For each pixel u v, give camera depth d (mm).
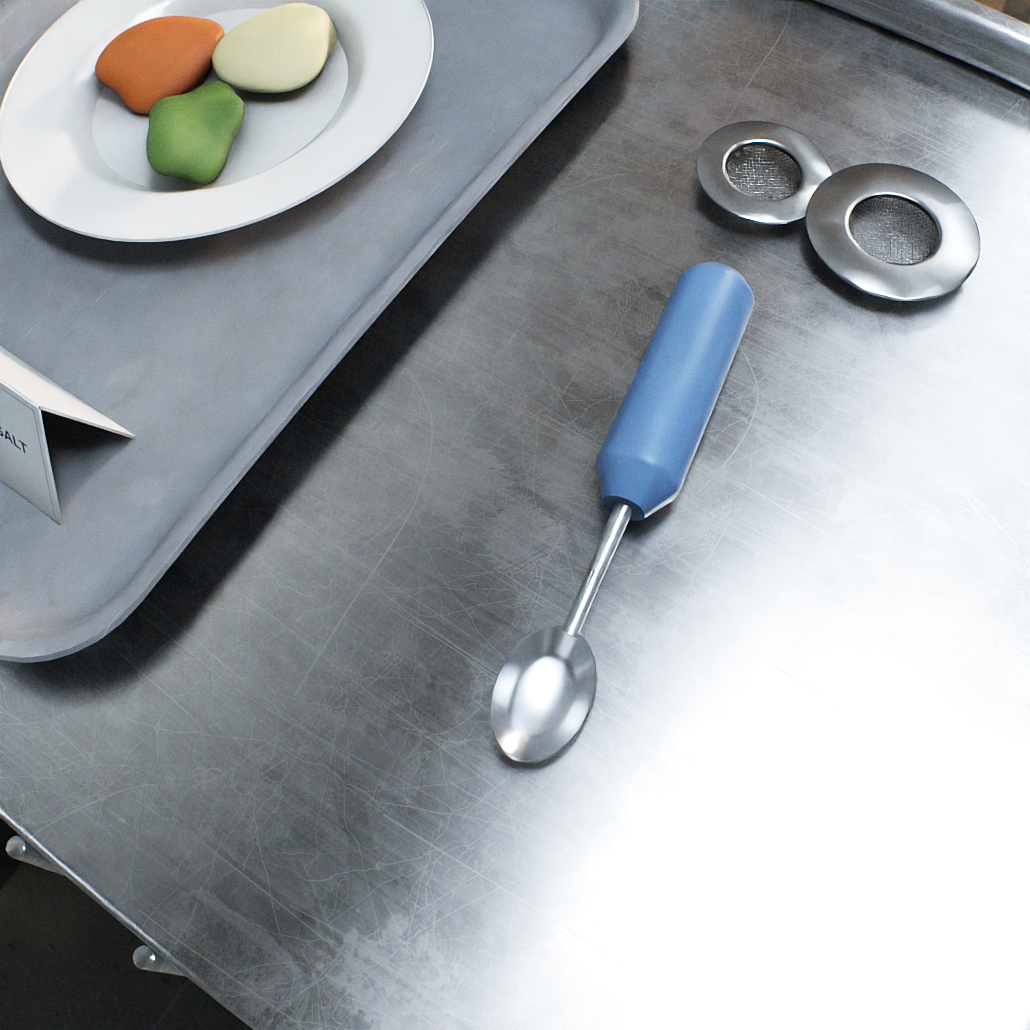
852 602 380
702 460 407
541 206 467
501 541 396
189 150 458
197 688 375
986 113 486
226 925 338
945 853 339
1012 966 321
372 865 345
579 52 506
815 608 379
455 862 345
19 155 468
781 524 394
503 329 438
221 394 426
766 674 369
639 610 382
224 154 465
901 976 322
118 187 459
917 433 409
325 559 395
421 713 368
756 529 394
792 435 411
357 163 448
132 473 411
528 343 434
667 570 388
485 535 397
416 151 481
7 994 1198
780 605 380
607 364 428
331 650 380
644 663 373
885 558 387
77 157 471
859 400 417
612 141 483
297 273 452
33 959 1218
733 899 336
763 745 358
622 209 464
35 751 366
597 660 374
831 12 521
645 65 506
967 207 445
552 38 512
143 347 438
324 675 376
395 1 501
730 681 369
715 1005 321
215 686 375
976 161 472
